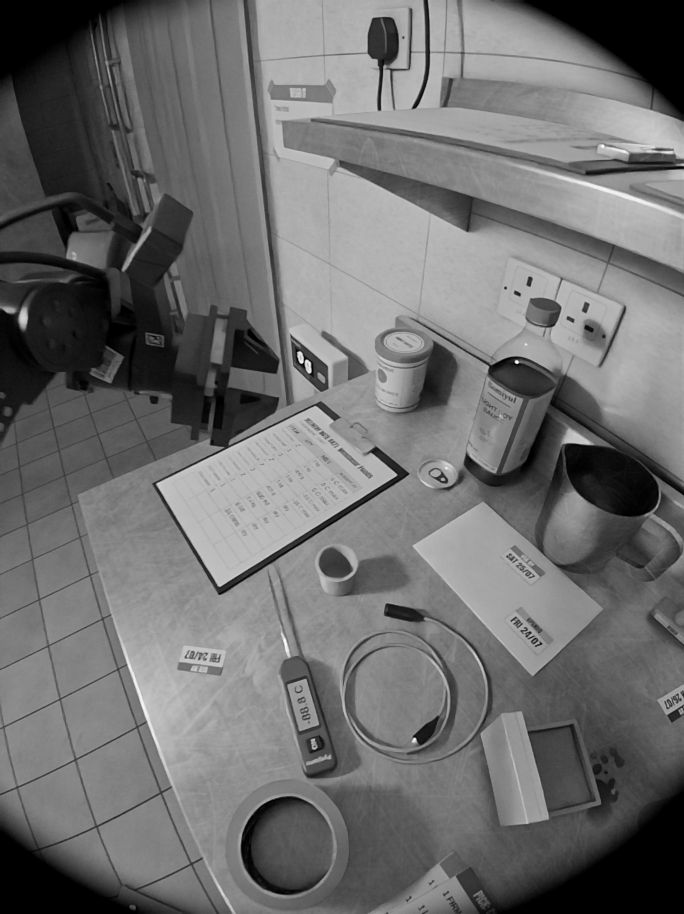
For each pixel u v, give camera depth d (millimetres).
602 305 480
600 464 512
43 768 1083
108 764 1103
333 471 646
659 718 388
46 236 2753
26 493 1837
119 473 1905
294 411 757
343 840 305
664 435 483
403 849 333
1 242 2613
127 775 1084
